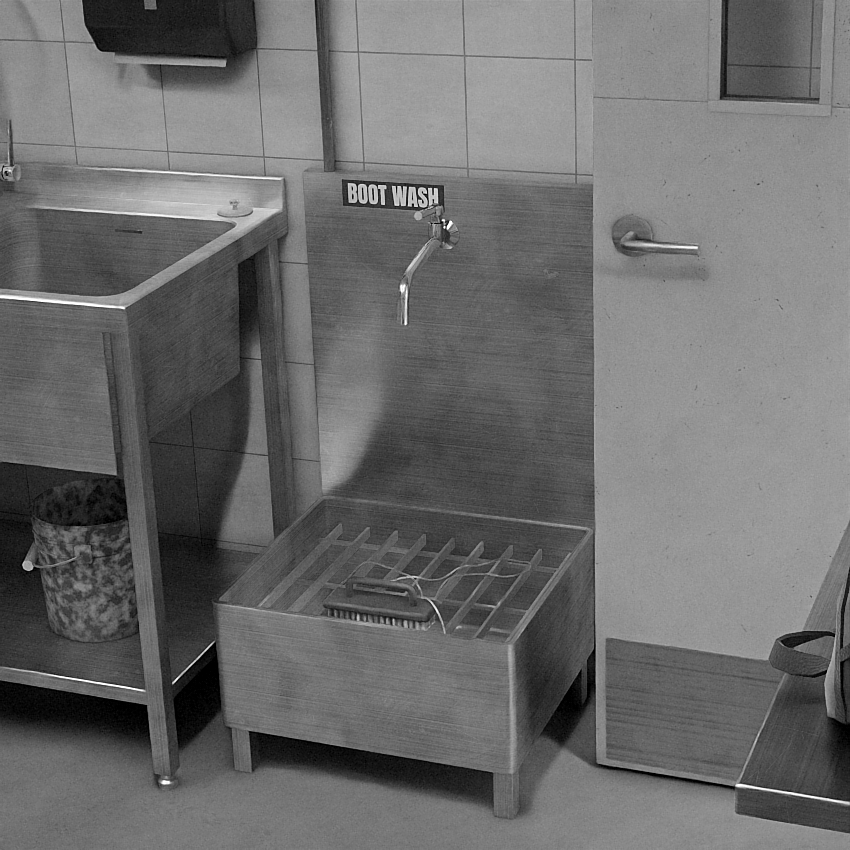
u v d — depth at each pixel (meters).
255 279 3.677
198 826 3.378
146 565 3.326
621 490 3.283
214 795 3.470
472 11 3.395
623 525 3.306
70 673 3.495
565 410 3.568
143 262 3.698
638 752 3.454
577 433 3.576
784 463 3.159
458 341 3.598
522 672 3.281
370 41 3.484
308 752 3.595
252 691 3.439
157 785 3.508
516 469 3.649
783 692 1.292
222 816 3.405
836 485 3.140
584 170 3.424
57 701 3.810
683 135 3.025
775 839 3.275
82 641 3.604
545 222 3.451
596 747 3.484
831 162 2.956
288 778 3.513
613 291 3.161
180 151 3.705
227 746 3.626
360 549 3.826
